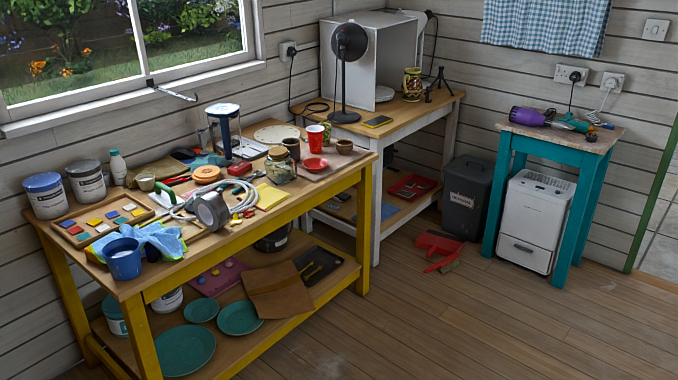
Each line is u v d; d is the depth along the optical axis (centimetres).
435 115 269.9
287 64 250.1
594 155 214.6
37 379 199.0
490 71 268.4
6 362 187.0
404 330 226.7
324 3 256.7
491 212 260.7
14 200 171.2
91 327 202.6
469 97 282.7
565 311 236.8
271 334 198.7
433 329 227.1
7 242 173.7
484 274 261.7
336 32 229.9
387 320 232.4
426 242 287.3
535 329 226.6
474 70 274.4
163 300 205.2
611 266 264.7
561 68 240.0
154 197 178.3
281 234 242.4
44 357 198.4
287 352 215.8
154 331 200.4
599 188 243.1
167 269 143.8
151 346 150.8
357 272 237.8
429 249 279.5
